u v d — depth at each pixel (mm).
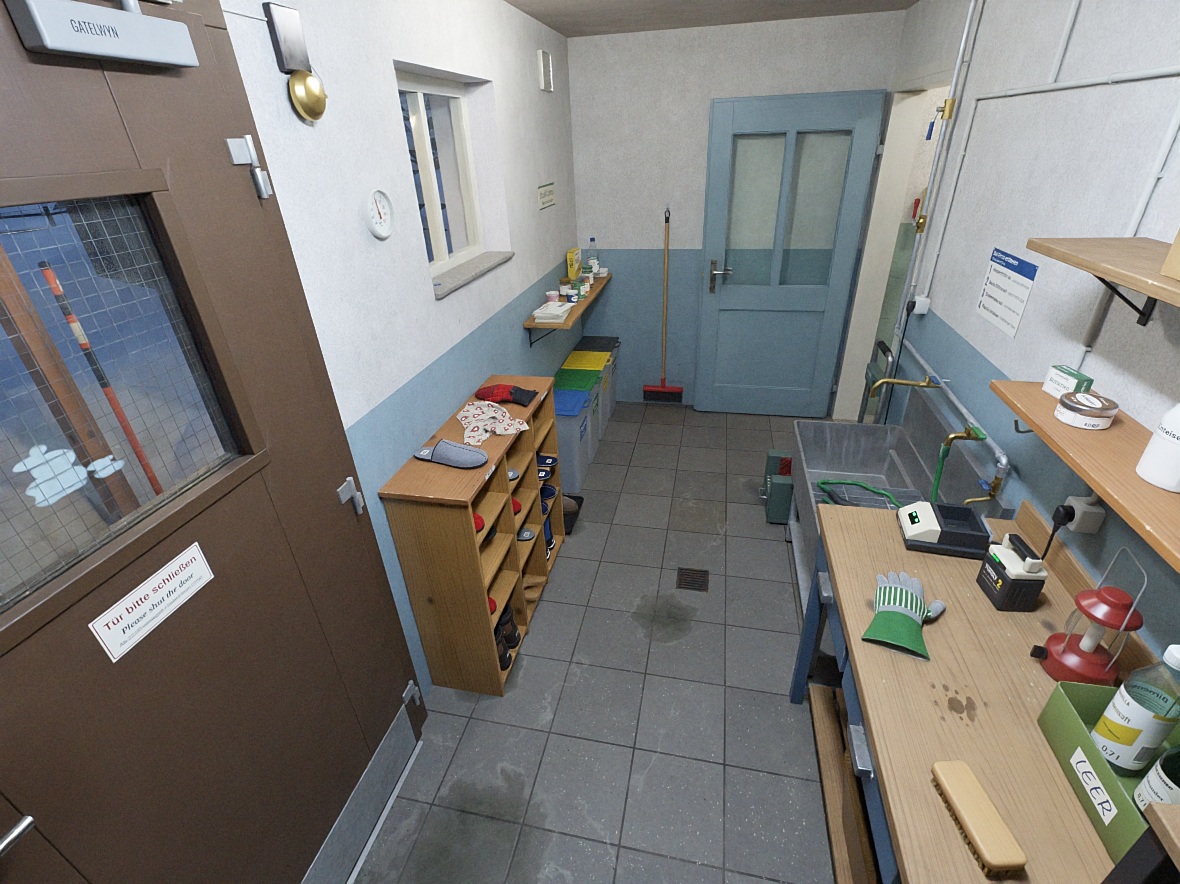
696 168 3426
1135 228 1164
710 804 1698
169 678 974
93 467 864
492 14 2228
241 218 1055
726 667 2130
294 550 1254
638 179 3525
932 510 1457
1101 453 1027
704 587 2517
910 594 1227
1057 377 1230
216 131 991
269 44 1169
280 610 1224
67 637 811
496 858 1592
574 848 1607
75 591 811
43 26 699
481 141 2399
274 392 1164
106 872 890
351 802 1531
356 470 1490
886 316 3606
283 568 1224
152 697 946
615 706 2003
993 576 1251
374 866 1587
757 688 2045
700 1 2490
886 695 1068
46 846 803
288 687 1265
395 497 1658
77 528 2658
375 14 1506
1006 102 1764
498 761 1842
